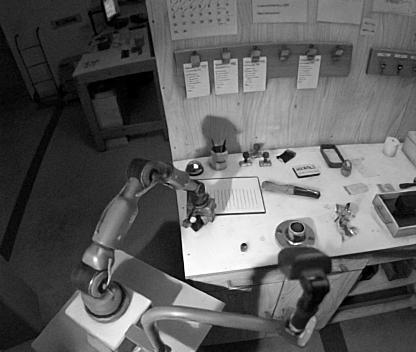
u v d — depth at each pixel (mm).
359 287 1423
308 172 1280
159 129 3327
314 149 1397
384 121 1269
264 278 1176
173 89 1175
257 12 914
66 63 3873
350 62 1047
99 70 2486
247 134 1363
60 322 1072
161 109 2857
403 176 1216
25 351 1977
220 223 1200
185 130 1339
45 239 2575
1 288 1644
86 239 2499
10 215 2855
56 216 2725
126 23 3388
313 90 1169
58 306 2158
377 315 1747
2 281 1696
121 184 2842
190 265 1106
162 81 1144
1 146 3787
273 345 1771
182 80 1125
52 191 2957
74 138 3514
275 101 1222
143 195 2705
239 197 1262
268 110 1259
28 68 4143
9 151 3647
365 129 1317
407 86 1100
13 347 2006
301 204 1199
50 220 2707
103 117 2926
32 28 3642
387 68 1027
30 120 4100
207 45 1026
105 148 3187
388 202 1113
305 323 454
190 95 1178
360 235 1067
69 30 3753
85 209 2716
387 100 1174
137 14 3456
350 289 1427
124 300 858
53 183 3035
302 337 482
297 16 915
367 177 1241
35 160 3376
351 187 1215
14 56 3945
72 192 2892
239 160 1412
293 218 1162
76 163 3178
